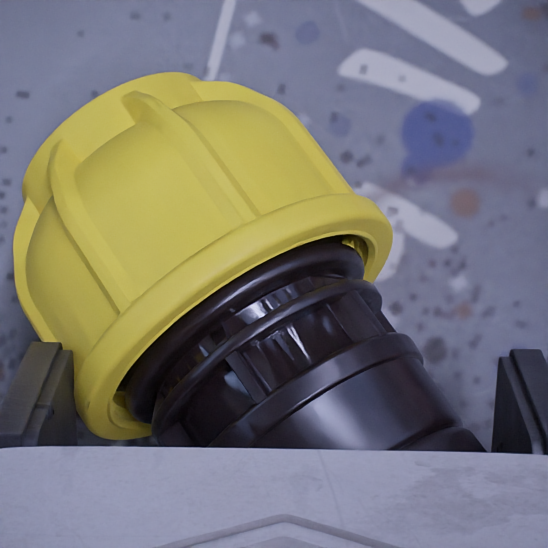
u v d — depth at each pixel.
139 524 0.153
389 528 0.152
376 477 0.164
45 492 0.160
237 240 0.223
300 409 0.223
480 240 0.284
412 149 0.289
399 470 0.166
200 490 0.161
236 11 0.300
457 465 0.168
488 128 0.288
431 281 0.284
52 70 0.303
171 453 0.170
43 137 0.301
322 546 0.148
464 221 0.285
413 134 0.289
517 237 0.283
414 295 0.283
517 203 0.284
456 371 0.280
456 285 0.283
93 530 0.152
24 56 0.305
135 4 0.304
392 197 0.288
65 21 0.305
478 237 0.284
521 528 0.153
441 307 0.282
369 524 0.153
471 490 0.161
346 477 0.164
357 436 0.221
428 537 0.151
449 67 0.292
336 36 0.296
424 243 0.285
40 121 0.301
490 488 0.162
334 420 0.222
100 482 0.163
